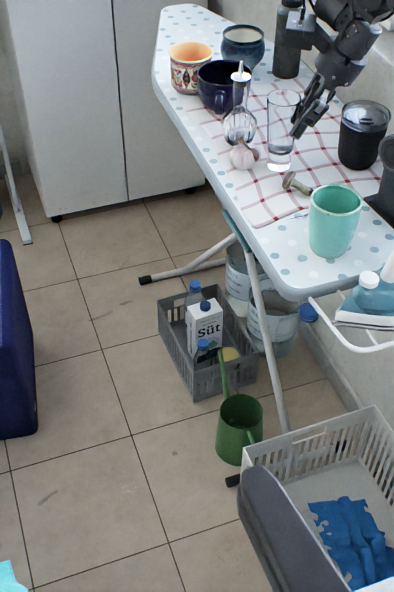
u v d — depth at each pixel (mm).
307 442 1706
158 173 2523
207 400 2013
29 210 2613
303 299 1090
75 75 2158
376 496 1802
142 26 2125
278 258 1130
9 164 2463
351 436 1770
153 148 2442
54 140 2286
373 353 1777
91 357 2120
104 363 2104
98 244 2483
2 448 1894
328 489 1815
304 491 1810
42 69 2109
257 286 1793
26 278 2357
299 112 1247
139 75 2233
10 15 1969
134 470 1852
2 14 2147
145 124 2364
